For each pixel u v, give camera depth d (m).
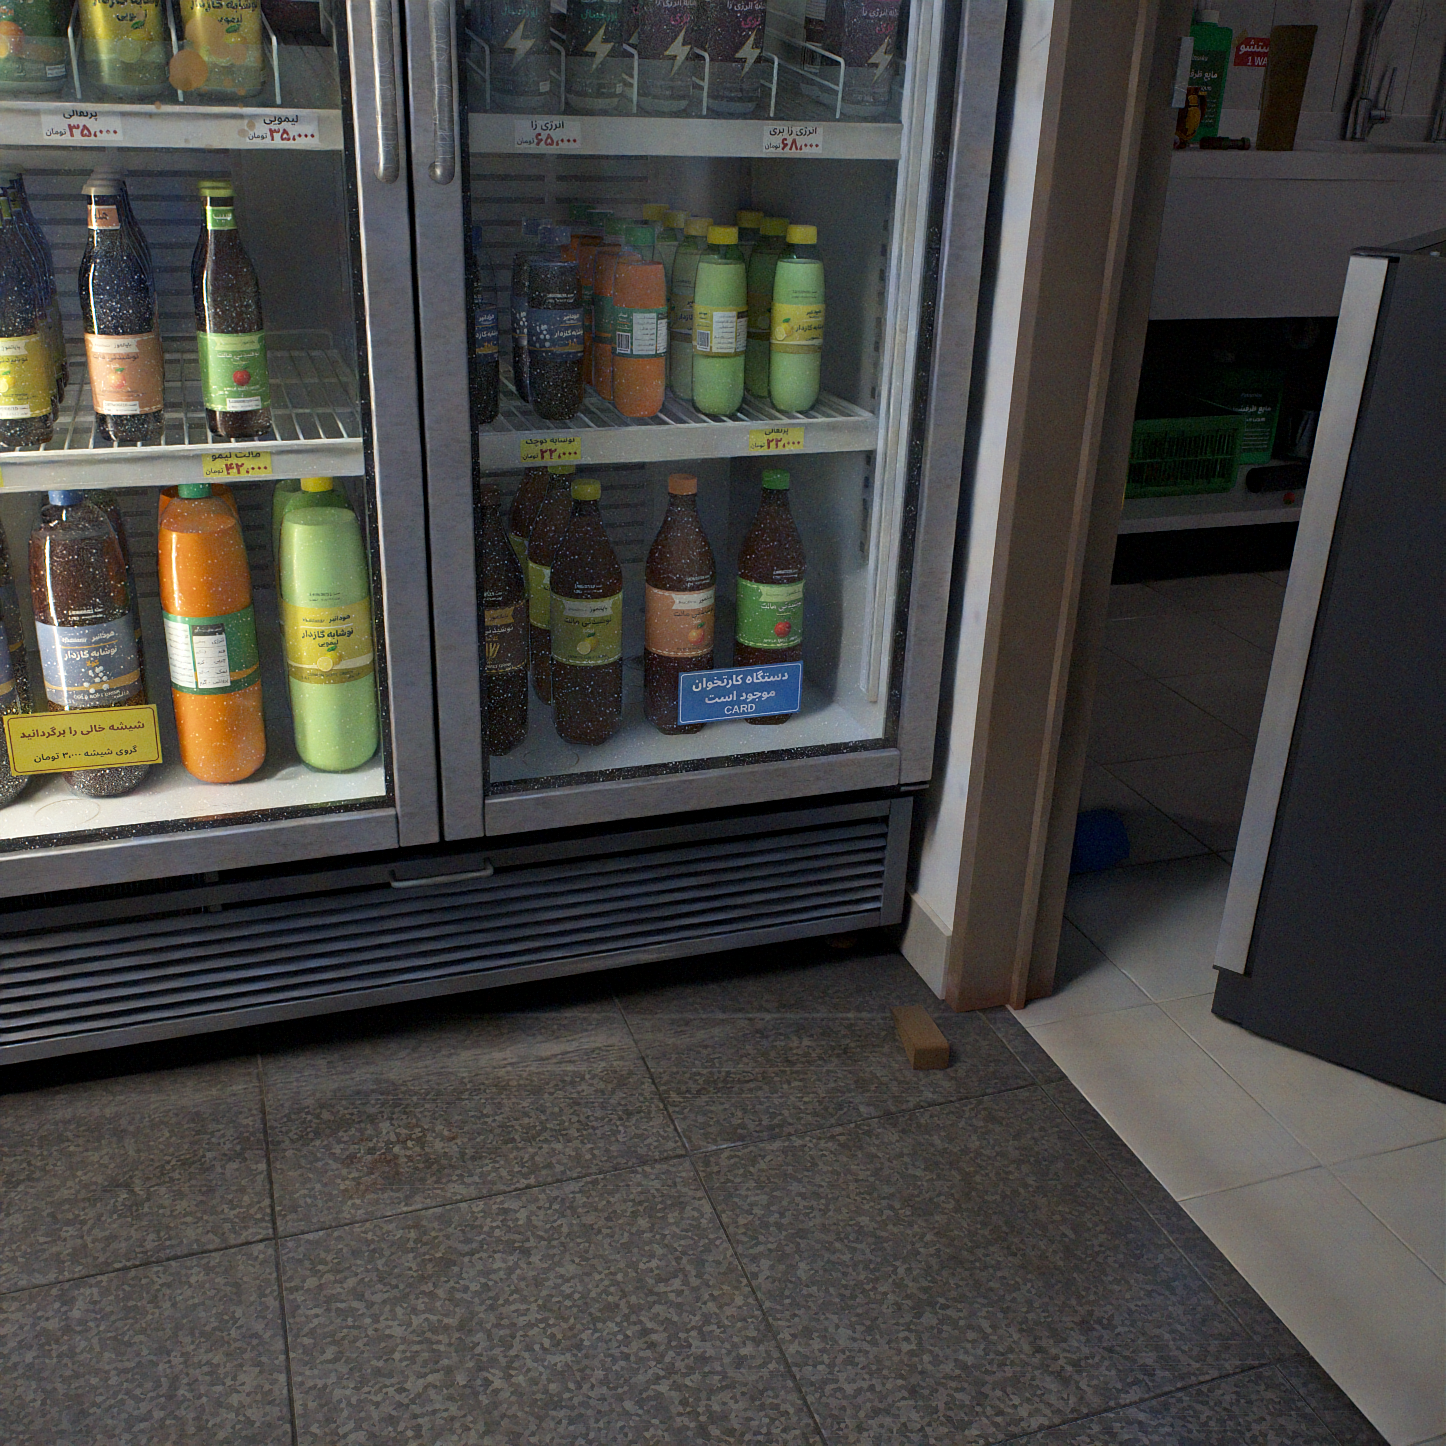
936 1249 1.403
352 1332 1.289
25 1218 1.400
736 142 1.441
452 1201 1.441
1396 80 3.496
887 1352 1.288
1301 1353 1.303
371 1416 1.210
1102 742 2.489
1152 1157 1.533
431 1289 1.337
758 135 1.445
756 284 1.635
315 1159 1.488
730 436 1.563
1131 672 2.788
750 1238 1.408
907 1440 1.206
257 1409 1.212
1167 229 2.770
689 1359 1.274
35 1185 1.441
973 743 1.643
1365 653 1.515
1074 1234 1.427
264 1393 1.227
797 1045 1.689
